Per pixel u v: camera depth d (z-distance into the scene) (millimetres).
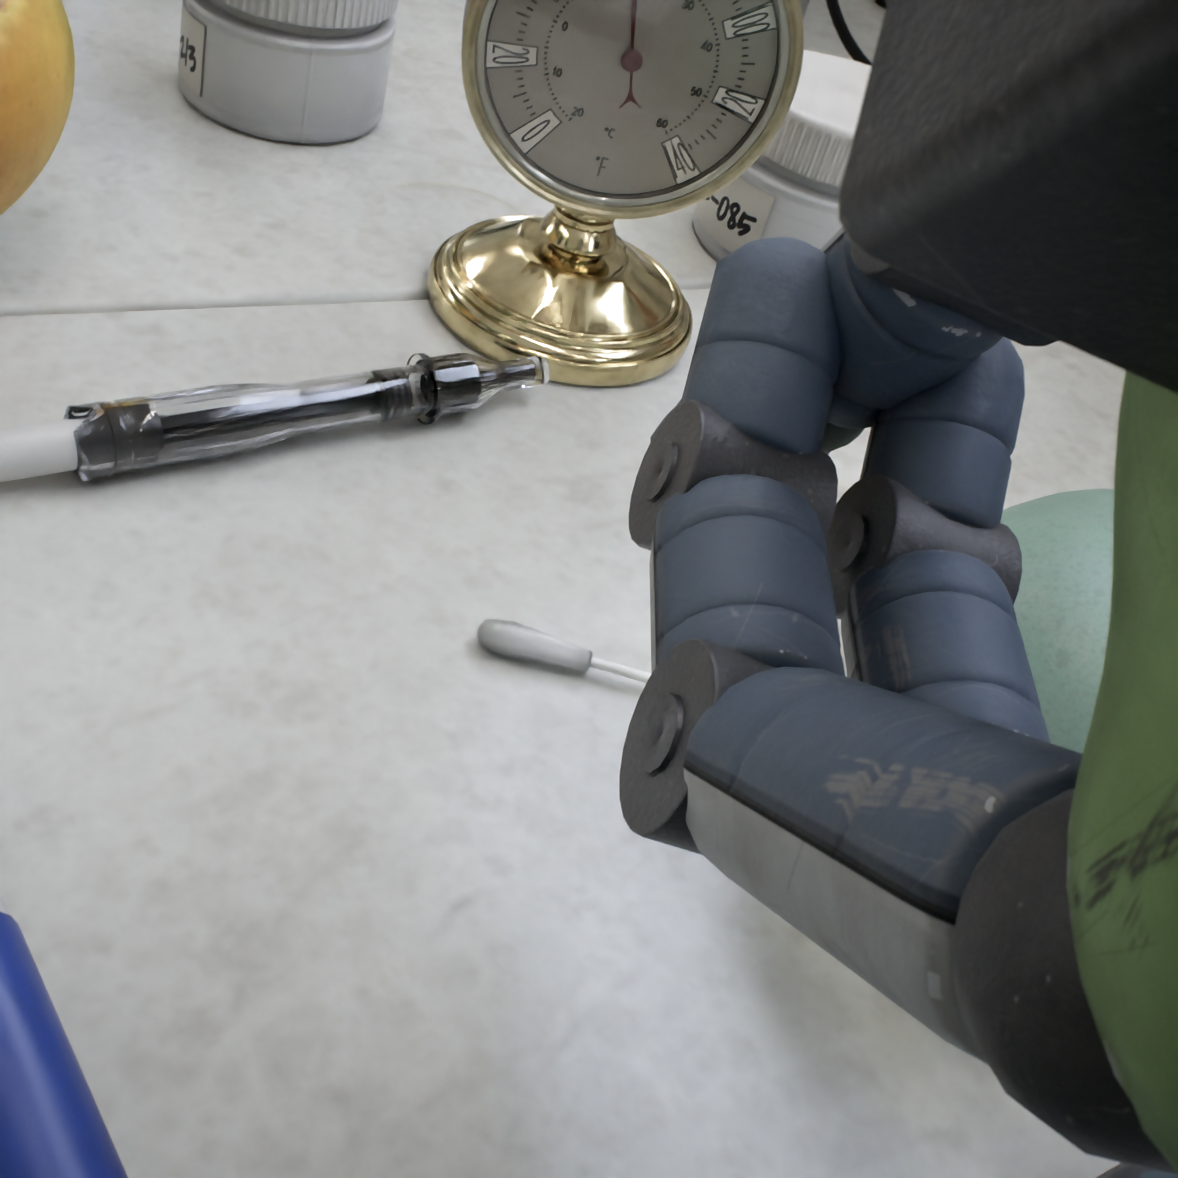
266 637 226
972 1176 180
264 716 213
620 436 293
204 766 203
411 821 204
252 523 246
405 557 248
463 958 188
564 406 297
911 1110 186
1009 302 55
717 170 296
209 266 309
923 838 78
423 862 199
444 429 281
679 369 320
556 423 292
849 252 141
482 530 259
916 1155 181
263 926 185
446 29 452
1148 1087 58
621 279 310
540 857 204
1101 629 181
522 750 219
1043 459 325
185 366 278
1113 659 64
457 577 247
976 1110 188
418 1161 166
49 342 274
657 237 369
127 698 210
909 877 77
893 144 51
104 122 350
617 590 254
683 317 322
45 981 172
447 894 196
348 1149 165
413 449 274
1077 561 189
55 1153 142
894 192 51
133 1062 167
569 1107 175
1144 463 62
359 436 273
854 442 312
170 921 183
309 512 252
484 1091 174
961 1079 191
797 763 94
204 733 208
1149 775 58
